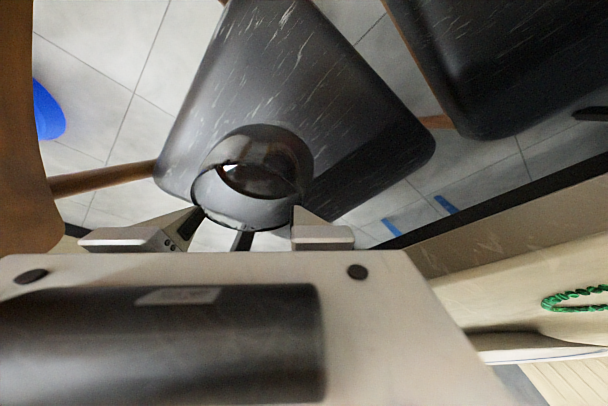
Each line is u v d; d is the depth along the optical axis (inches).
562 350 6.79
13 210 6.41
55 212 7.78
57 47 19.49
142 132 26.11
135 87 22.20
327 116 10.22
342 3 17.58
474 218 5.12
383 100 9.88
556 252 2.52
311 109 9.95
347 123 10.53
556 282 3.16
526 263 2.67
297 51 8.26
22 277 2.00
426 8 7.61
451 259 3.27
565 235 2.52
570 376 11.11
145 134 26.32
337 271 2.18
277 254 2.41
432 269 3.37
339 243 2.73
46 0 17.14
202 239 45.22
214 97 9.53
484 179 33.23
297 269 2.20
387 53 20.30
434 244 3.65
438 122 15.40
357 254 2.42
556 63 8.69
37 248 7.98
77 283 2.01
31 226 7.26
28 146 5.55
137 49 19.72
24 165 5.80
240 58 8.41
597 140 28.15
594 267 2.76
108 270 2.16
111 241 2.63
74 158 28.85
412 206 38.01
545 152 29.49
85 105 23.51
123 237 2.68
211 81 9.07
